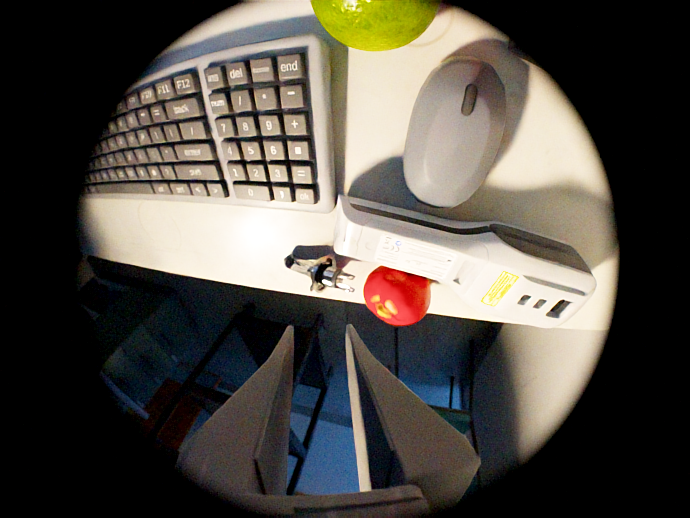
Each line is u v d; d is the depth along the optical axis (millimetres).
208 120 189
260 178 206
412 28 103
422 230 177
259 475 54
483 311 189
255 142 187
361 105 172
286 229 258
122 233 348
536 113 144
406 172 172
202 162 215
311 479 1974
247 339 1583
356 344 104
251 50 149
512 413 834
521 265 155
